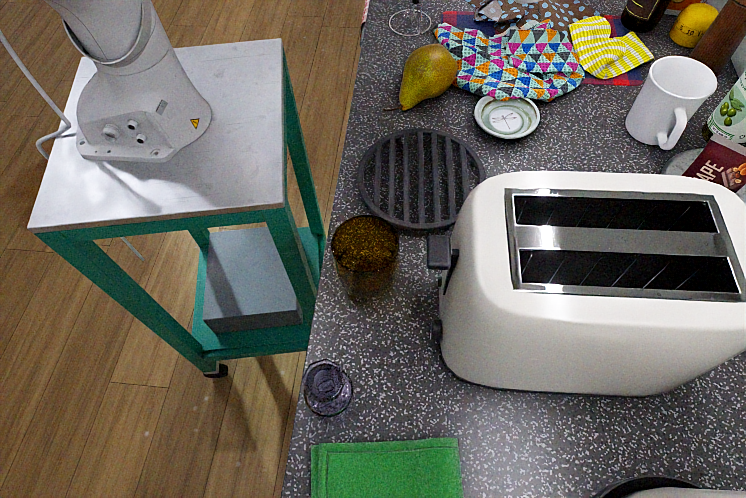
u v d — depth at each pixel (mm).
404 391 529
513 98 712
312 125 1993
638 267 411
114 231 743
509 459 490
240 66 881
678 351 386
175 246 1711
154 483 1319
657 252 391
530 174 438
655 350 387
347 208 658
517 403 518
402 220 644
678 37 796
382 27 858
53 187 749
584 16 839
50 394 1455
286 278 1269
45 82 2188
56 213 723
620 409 511
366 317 575
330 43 2262
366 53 823
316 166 1879
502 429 505
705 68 639
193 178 749
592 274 428
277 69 873
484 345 424
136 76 672
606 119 726
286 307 1227
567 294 377
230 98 838
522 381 483
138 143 769
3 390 1466
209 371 1377
